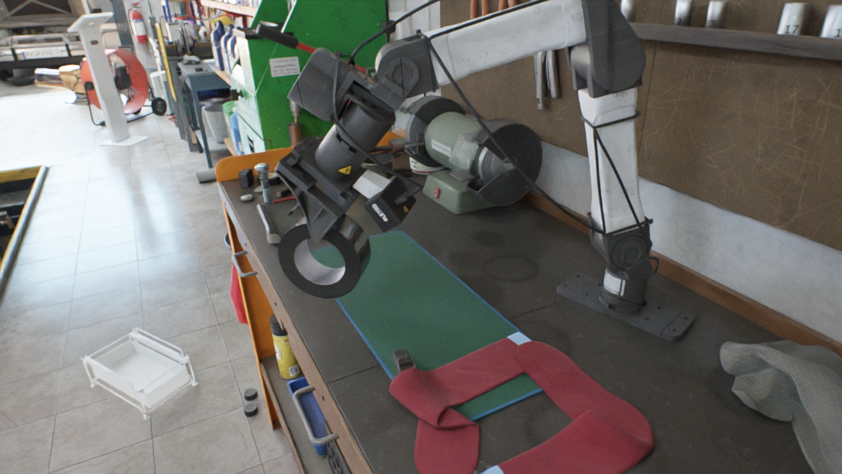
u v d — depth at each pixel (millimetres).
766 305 781
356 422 627
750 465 557
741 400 642
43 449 1701
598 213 746
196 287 2592
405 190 714
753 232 773
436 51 593
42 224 3330
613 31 596
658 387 667
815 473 541
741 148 722
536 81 1034
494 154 1032
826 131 624
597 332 772
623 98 645
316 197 672
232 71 1914
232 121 3509
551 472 554
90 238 3125
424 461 571
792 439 587
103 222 3332
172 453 1677
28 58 8057
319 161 671
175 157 4544
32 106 6699
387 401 657
